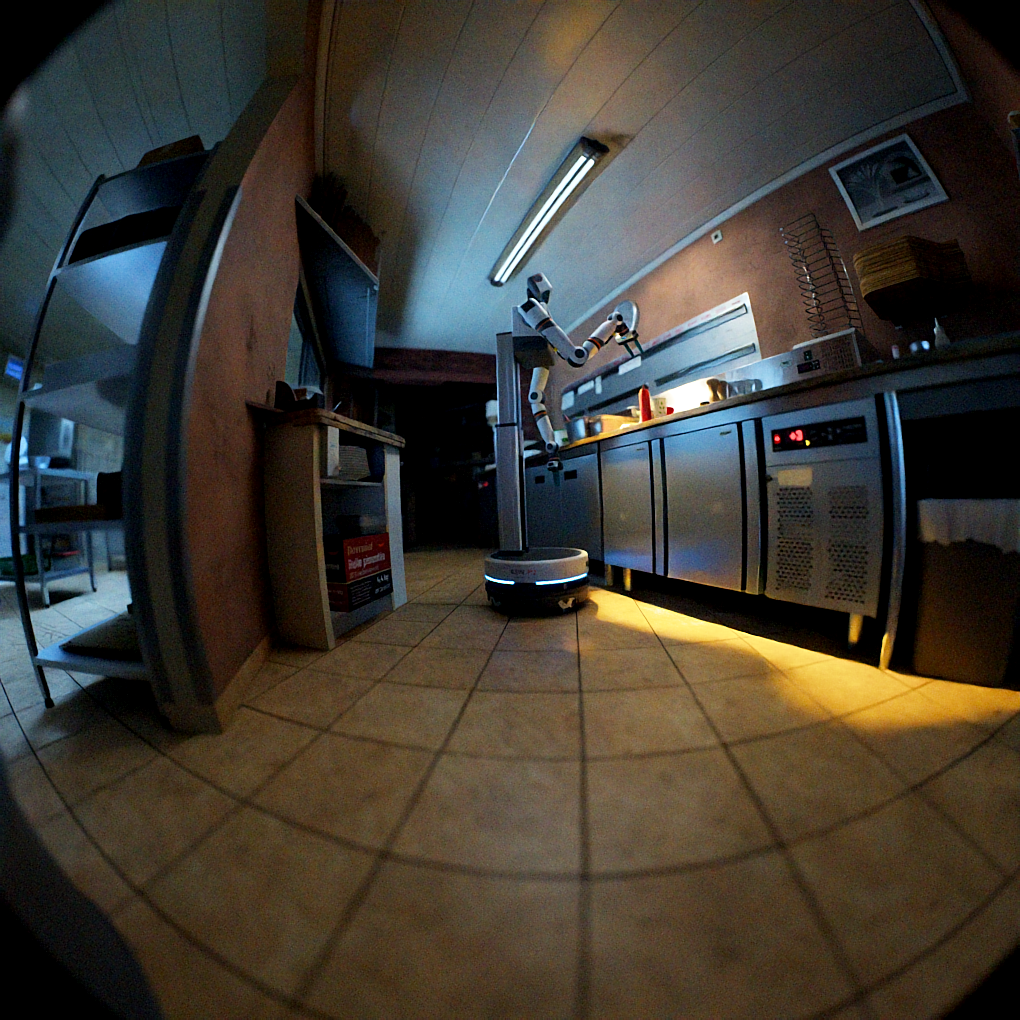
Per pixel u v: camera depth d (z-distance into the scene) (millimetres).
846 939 117
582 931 263
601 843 425
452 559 3593
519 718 837
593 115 1155
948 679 516
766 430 1116
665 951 209
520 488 2004
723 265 1929
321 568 1246
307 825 416
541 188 1740
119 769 339
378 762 634
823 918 168
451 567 3131
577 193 1779
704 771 560
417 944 234
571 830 461
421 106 1045
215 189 554
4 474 748
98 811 207
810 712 652
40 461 992
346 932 229
